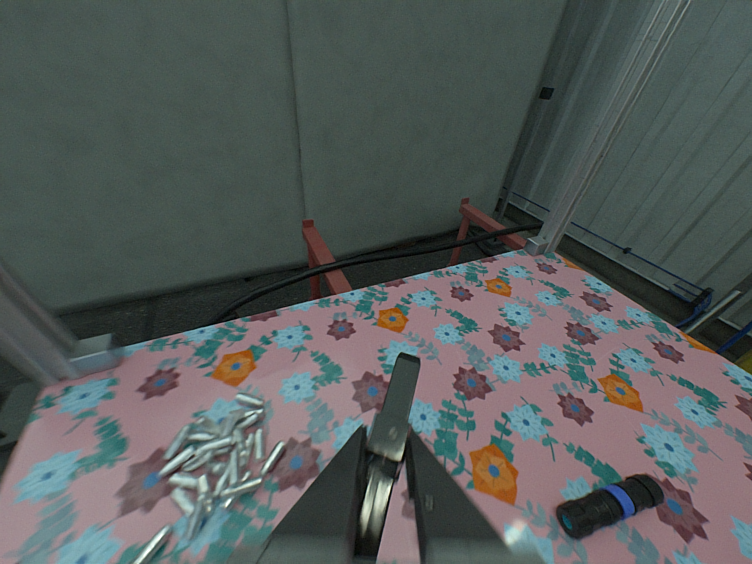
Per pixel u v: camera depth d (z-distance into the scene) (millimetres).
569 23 1513
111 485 301
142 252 1299
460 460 347
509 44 1461
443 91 1460
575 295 619
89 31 868
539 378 447
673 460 367
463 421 384
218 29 984
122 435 339
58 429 338
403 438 110
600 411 412
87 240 1181
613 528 307
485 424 384
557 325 542
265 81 1124
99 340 396
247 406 377
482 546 73
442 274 639
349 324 502
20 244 1093
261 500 302
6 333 321
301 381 411
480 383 432
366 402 394
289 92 1180
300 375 418
